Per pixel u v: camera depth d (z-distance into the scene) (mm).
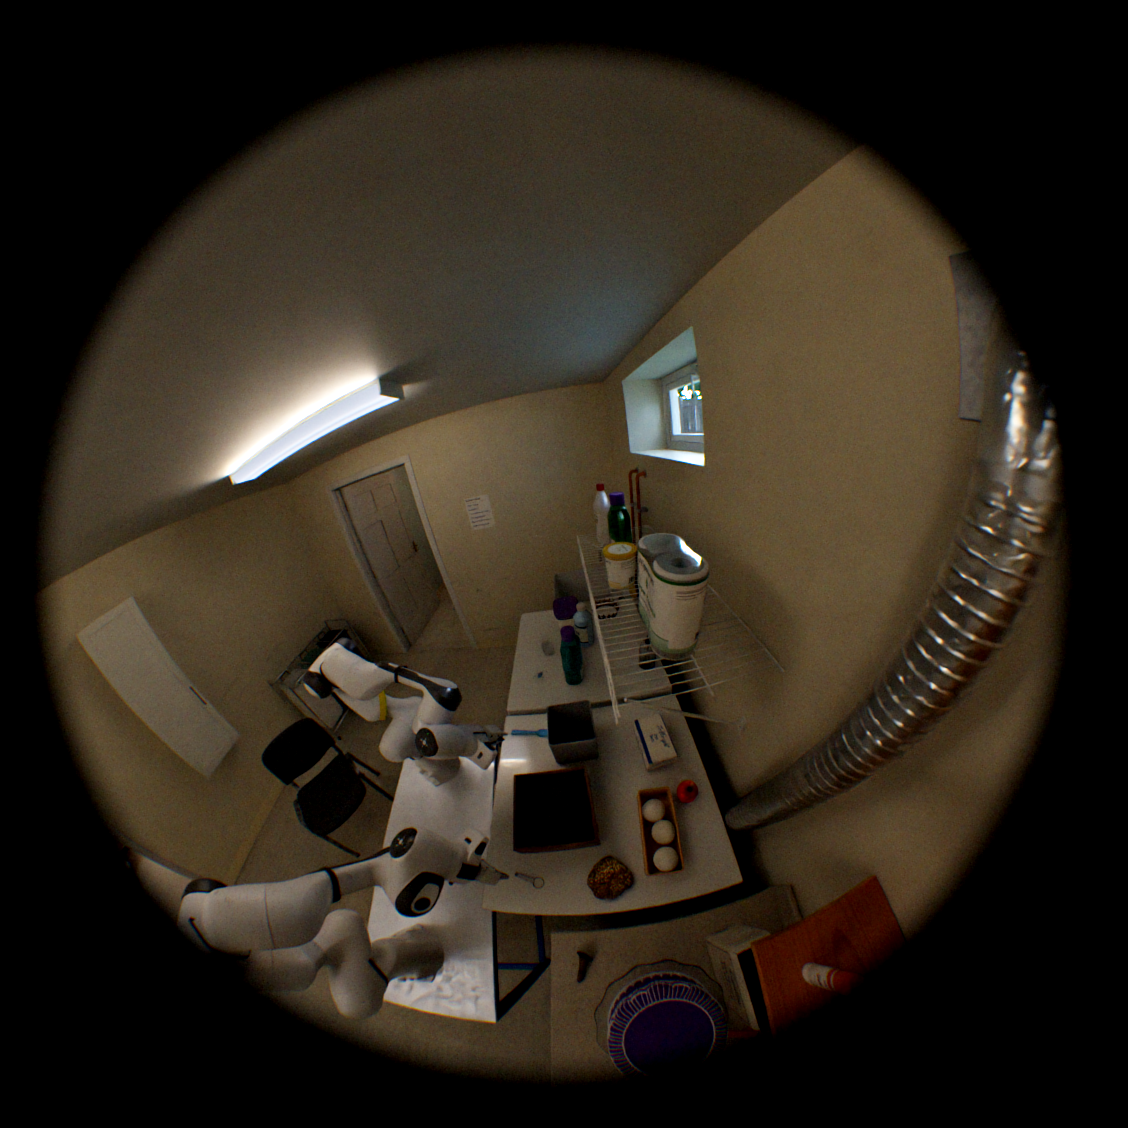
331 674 533
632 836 494
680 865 376
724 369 464
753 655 555
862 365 161
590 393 1700
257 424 547
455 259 285
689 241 262
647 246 295
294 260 137
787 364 290
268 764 813
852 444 224
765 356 331
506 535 2194
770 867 311
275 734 1330
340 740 1711
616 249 310
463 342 661
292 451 898
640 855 441
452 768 834
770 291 243
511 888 397
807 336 225
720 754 703
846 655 272
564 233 263
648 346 808
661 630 515
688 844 432
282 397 495
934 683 86
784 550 424
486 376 1091
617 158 108
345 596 2489
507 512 2105
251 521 1502
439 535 2186
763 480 452
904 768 119
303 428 758
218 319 130
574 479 1990
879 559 212
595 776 685
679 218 207
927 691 91
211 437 410
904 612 171
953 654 71
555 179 146
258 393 397
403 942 217
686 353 764
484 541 2216
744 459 499
